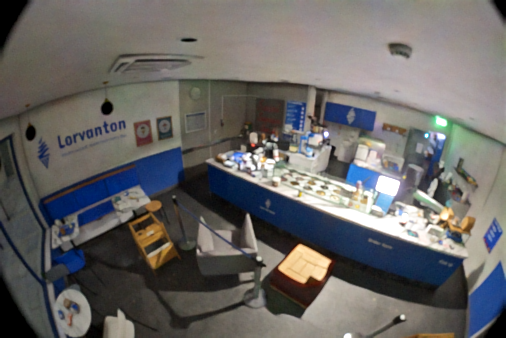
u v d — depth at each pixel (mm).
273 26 541
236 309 1634
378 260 1908
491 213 990
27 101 475
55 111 1352
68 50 286
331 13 358
